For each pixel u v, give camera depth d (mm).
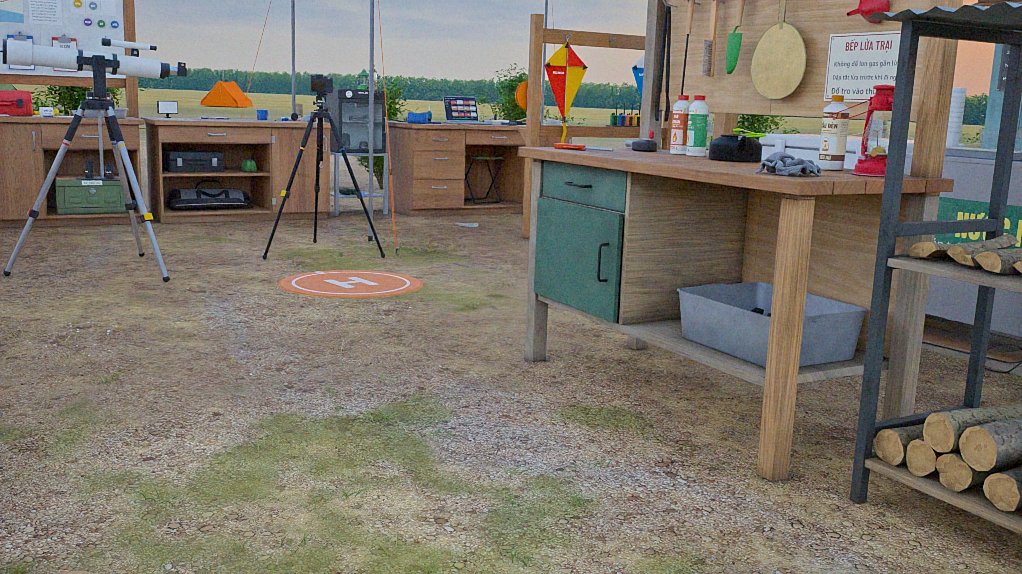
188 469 2585
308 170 7623
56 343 3786
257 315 4379
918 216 2762
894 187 2357
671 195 3241
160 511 2323
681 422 3114
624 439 2938
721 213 3364
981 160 4056
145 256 5790
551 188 3584
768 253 3342
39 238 6314
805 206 2511
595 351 3963
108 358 3605
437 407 3176
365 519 2320
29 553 2093
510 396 3322
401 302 4765
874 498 2558
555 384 3481
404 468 2646
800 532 2336
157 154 7138
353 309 4572
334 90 7928
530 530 2293
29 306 4393
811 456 2851
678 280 3325
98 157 7344
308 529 2256
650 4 3782
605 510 2421
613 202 3239
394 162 8390
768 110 3311
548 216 3576
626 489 2558
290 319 4326
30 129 6627
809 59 3135
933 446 2344
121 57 5107
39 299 4542
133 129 6950
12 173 6623
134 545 2147
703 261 3365
